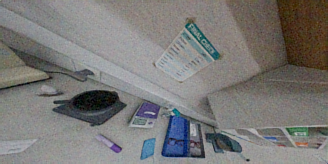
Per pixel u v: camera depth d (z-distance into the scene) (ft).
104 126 0.916
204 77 1.248
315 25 0.507
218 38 0.792
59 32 0.924
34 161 0.557
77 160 0.664
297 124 0.590
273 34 0.718
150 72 1.294
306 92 0.678
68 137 0.711
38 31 0.829
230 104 1.102
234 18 0.661
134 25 0.782
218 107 1.207
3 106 0.616
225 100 1.211
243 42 0.796
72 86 0.973
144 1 0.639
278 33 0.708
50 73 0.922
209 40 0.816
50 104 0.771
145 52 1.009
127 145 0.934
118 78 1.099
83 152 0.709
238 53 0.889
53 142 0.649
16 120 0.612
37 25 0.863
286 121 0.638
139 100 1.467
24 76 0.698
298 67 0.820
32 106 0.699
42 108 0.726
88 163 0.688
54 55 0.884
